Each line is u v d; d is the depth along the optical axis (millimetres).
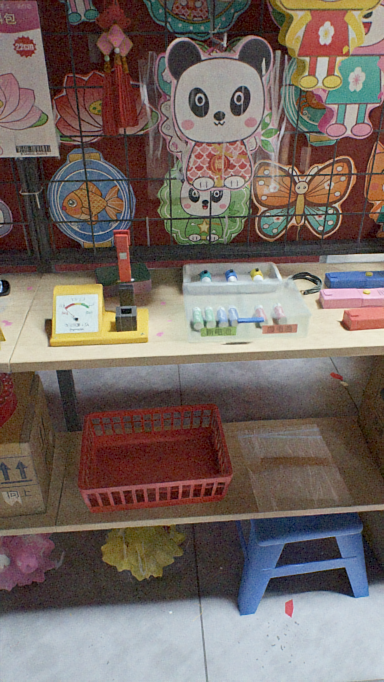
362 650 1093
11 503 997
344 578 1230
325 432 1222
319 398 1793
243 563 1263
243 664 1070
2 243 1002
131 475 1108
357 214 984
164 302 895
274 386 1850
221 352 767
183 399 1790
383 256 2806
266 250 1026
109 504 1044
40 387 1081
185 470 1120
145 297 911
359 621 1144
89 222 990
